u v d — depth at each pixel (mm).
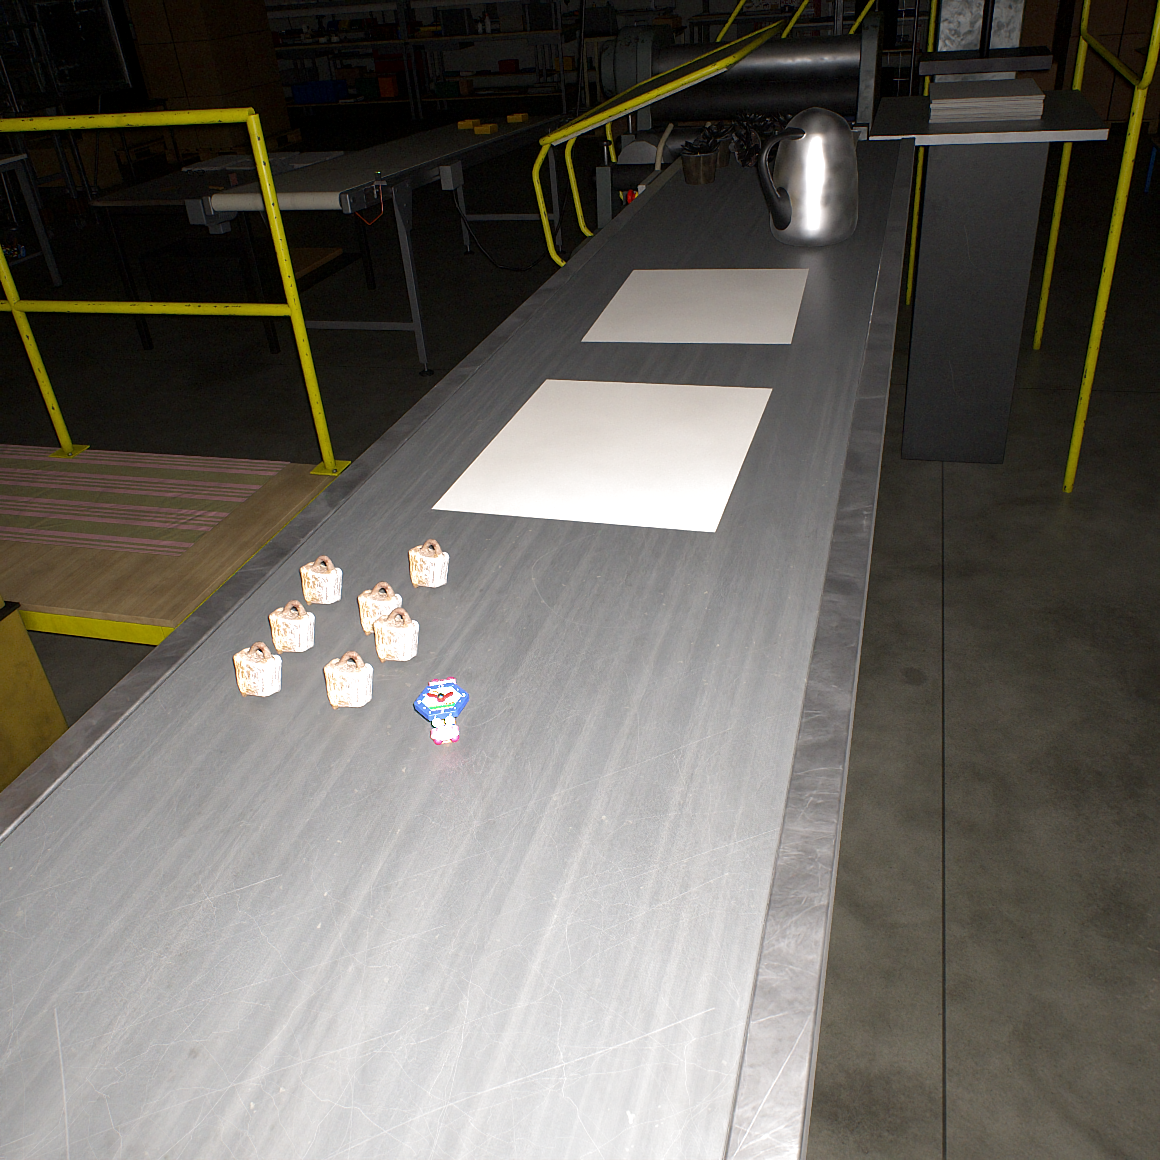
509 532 1166
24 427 4850
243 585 1101
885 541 3385
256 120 2602
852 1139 1734
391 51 13021
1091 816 2305
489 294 6157
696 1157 555
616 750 839
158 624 2463
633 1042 616
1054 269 5753
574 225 7503
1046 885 2152
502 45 15142
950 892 2155
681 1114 576
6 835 806
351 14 15509
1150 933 2034
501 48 15168
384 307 6089
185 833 795
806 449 1293
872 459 1246
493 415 1463
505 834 769
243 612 1063
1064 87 8810
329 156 5863
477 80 15497
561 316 1829
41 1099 613
